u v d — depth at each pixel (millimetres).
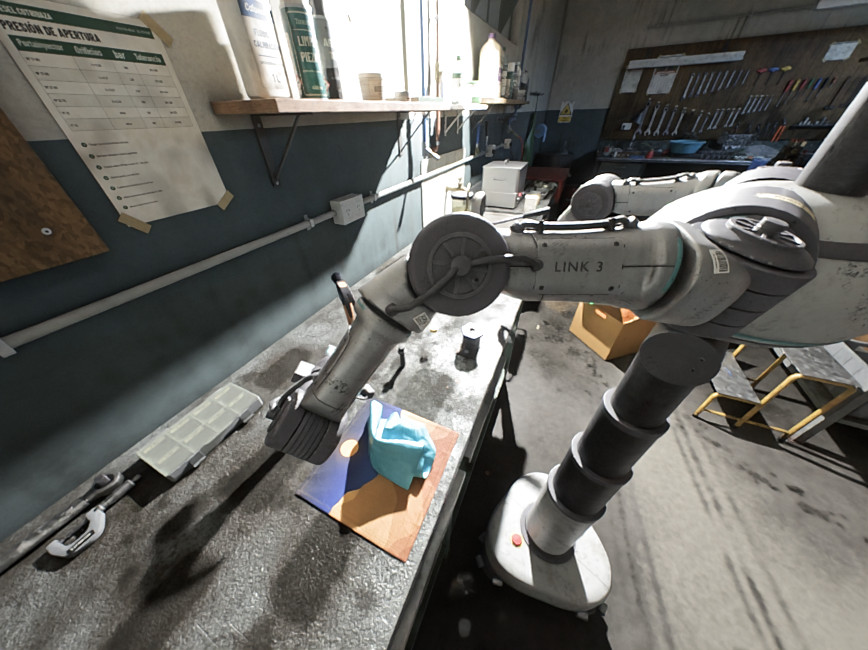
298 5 582
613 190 564
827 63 3360
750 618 1008
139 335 590
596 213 587
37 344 473
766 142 3890
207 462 585
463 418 654
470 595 1069
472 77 1754
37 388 485
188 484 551
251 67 548
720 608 1029
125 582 438
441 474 552
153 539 481
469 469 1246
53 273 469
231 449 607
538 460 1471
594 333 2075
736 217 237
